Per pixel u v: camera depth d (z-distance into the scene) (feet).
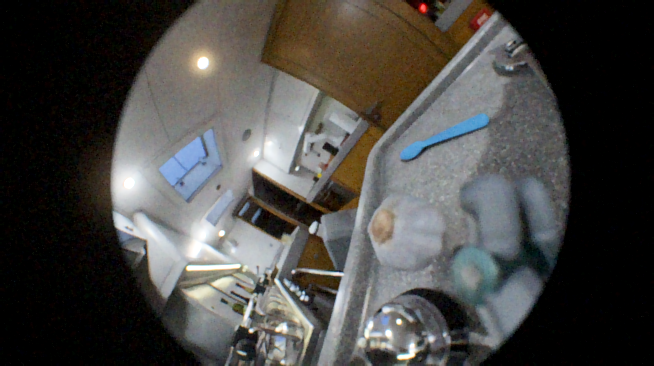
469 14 1.013
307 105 4.592
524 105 0.177
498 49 0.229
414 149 0.698
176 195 2.254
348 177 5.395
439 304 0.200
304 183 7.981
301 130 5.431
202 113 2.160
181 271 1.265
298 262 2.745
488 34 0.275
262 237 8.273
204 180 3.513
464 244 0.258
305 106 4.636
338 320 0.355
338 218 2.746
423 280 0.303
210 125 2.608
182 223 2.740
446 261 0.278
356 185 5.600
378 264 0.509
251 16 1.468
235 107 3.196
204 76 1.633
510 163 0.211
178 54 0.841
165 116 1.257
